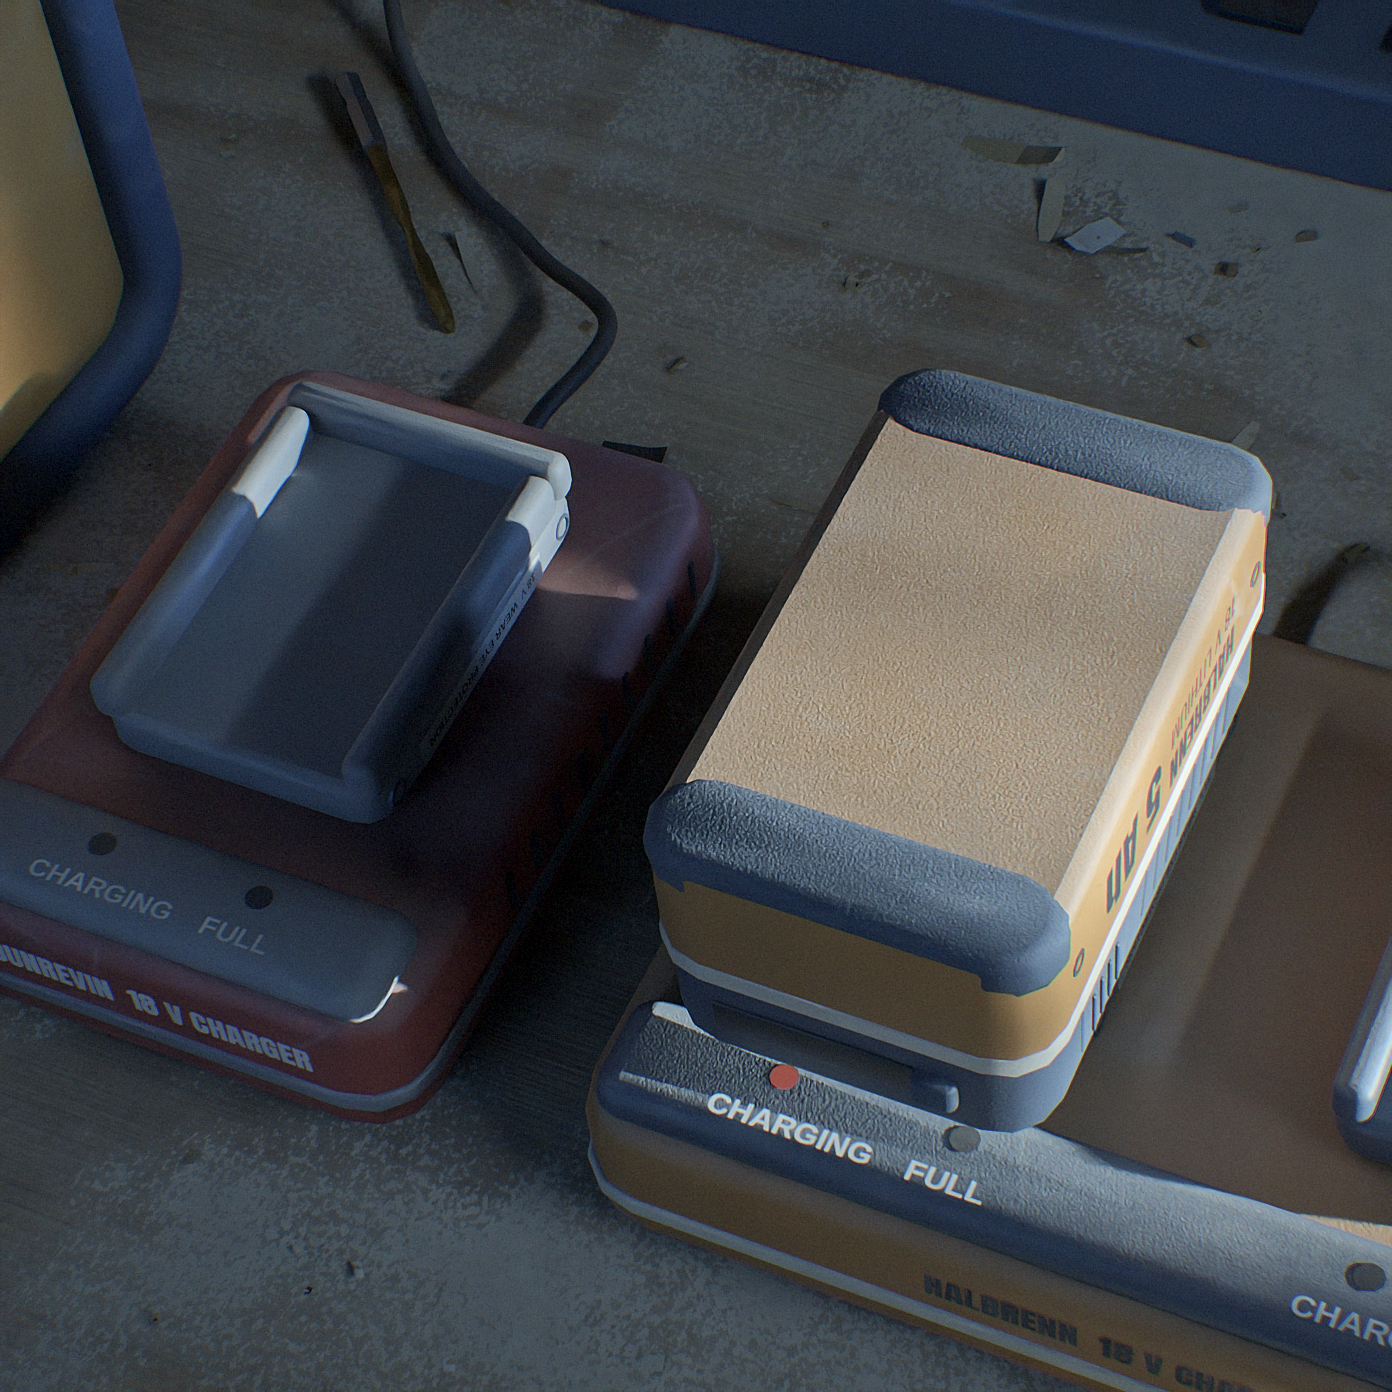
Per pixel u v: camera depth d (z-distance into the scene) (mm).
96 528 819
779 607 622
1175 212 855
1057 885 578
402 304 858
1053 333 833
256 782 702
